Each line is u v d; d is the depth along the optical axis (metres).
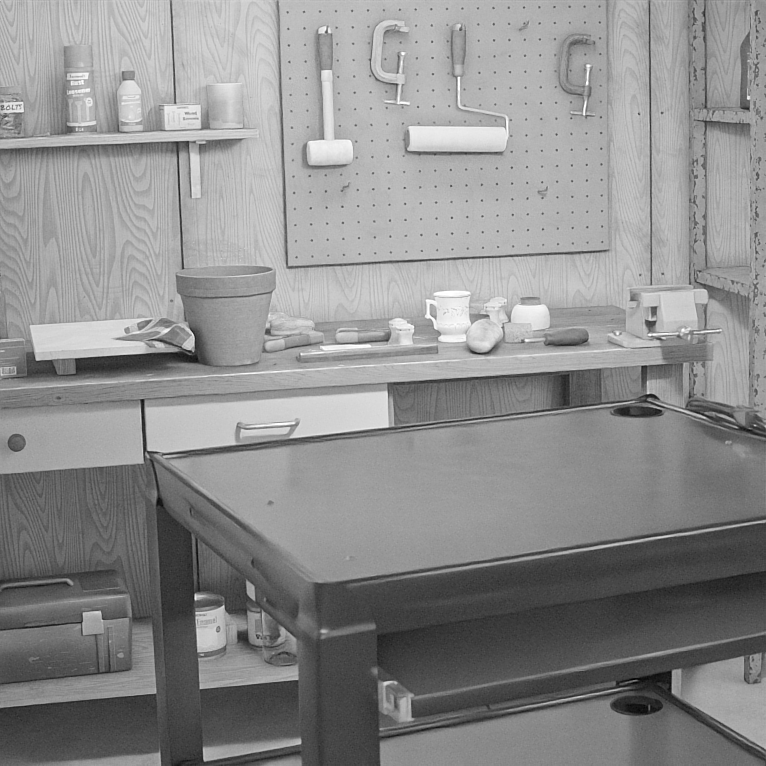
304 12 3.990
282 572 1.529
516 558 1.511
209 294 3.499
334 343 3.822
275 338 3.797
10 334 4.003
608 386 4.333
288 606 1.523
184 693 2.023
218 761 2.040
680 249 4.310
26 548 4.097
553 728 2.128
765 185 3.896
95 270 4.019
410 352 3.631
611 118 4.214
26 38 3.896
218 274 3.686
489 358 3.583
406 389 4.225
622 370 4.333
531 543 1.566
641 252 4.290
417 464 1.885
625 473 1.815
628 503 1.694
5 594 3.730
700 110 4.181
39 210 3.968
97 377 3.481
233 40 3.993
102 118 3.962
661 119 4.241
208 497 1.749
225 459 1.936
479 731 2.127
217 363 3.565
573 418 2.097
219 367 3.555
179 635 2.009
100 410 3.461
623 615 1.635
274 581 1.553
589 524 1.623
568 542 1.565
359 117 4.059
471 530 1.616
